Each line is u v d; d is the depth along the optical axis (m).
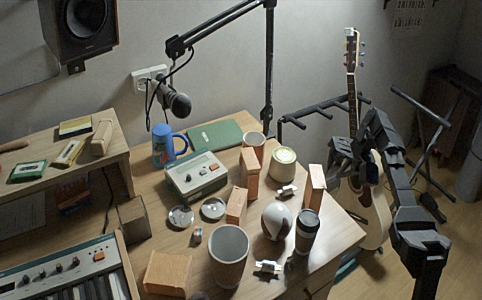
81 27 0.696
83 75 0.982
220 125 1.281
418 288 0.502
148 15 1.015
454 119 2.132
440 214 1.960
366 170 0.744
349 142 0.836
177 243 0.868
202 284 0.778
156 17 1.033
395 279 1.644
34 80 0.895
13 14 0.775
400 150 0.690
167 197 0.996
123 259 0.736
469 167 2.017
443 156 2.312
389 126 0.722
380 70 1.887
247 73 1.351
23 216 0.885
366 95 1.919
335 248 0.872
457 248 1.785
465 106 2.027
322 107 1.524
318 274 0.887
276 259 0.842
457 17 2.204
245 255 0.713
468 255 1.739
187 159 1.058
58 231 0.863
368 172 0.745
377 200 1.533
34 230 0.855
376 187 1.523
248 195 0.995
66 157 0.831
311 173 0.934
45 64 0.895
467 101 2.004
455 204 2.082
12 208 0.903
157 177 1.061
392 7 1.681
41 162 0.811
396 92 1.671
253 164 0.955
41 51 0.870
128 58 1.045
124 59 1.039
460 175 2.125
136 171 1.078
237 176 1.082
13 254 0.783
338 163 0.831
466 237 1.849
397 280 1.638
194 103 1.276
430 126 2.342
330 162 0.872
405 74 2.087
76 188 0.926
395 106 2.200
